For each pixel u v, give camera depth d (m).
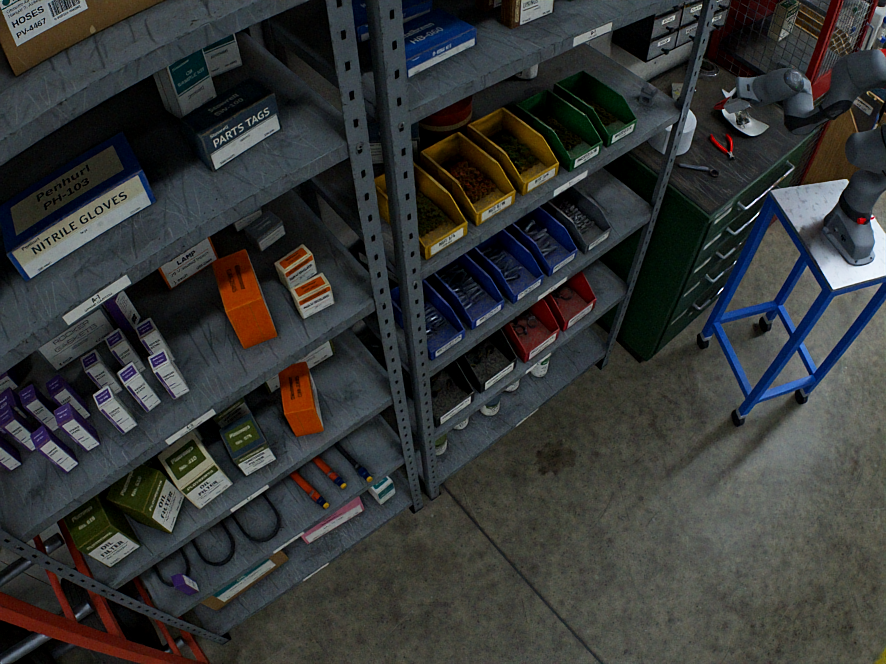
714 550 2.224
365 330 2.219
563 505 2.363
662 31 1.876
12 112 0.600
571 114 1.498
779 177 2.185
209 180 0.912
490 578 2.218
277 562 2.099
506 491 2.403
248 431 1.452
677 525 2.291
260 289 1.207
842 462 2.377
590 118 1.496
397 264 1.287
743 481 2.370
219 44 1.021
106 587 1.307
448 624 2.127
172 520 1.406
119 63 0.630
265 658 2.053
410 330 1.450
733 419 2.509
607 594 2.162
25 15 0.596
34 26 0.614
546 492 2.395
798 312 2.809
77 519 1.256
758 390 2.270
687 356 2.700
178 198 0.895
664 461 2.441
